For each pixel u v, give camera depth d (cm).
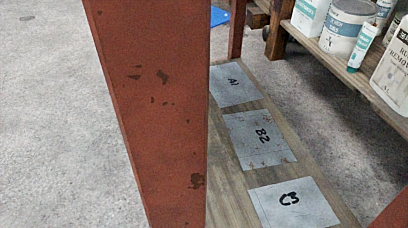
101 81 123.9
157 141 12.8
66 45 146.8
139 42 9.2
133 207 79.9
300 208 59.1
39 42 148.7
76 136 99.6
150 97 10.9
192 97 11.6
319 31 110.3
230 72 95.9
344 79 91.2
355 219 57.6
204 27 9.5
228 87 89.7
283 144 72.2
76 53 141.0
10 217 77.2
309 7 106.1
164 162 14.0
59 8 181.6
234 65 99.2
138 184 14.8
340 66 95.8
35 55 139.1
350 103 115.0
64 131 101.4
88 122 104.9
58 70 129.8
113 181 86.1
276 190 62.2
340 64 96.8
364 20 90.2
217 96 86.3
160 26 9.1
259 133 75.0
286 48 147.5
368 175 89.0
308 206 59.5
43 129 102.0
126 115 11.2
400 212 42.2
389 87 79.9
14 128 102.1
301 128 104.0
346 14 90.6
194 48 10.0
